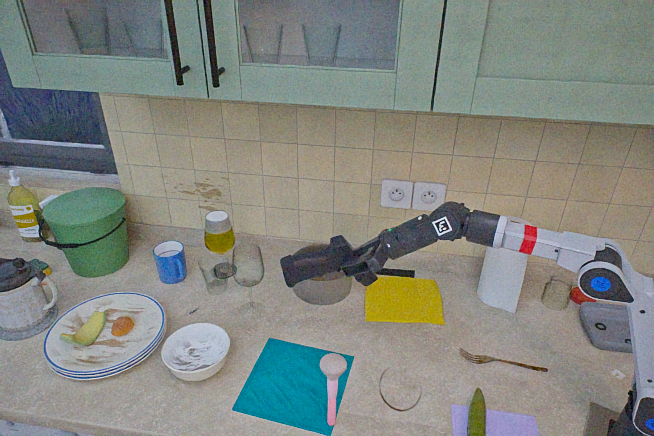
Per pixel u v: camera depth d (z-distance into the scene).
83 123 1.369
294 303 1.235
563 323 1.180
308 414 0.947
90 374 0.988
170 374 1.031
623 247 1.234
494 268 1.177
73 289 1.275
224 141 1.266
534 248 0.767
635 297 0.708
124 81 0.866
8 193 1.482
